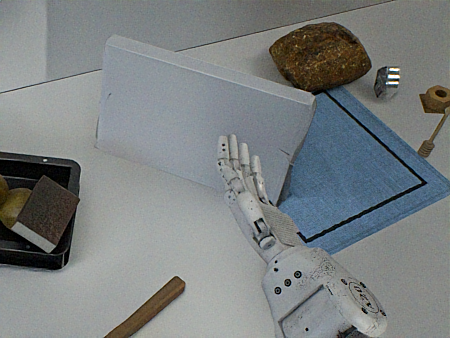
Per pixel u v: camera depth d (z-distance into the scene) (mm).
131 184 1381
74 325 1207
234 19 1585
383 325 819
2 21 1391
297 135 1209
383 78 1497
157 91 1263
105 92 1314
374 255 1292
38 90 1524
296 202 1358
